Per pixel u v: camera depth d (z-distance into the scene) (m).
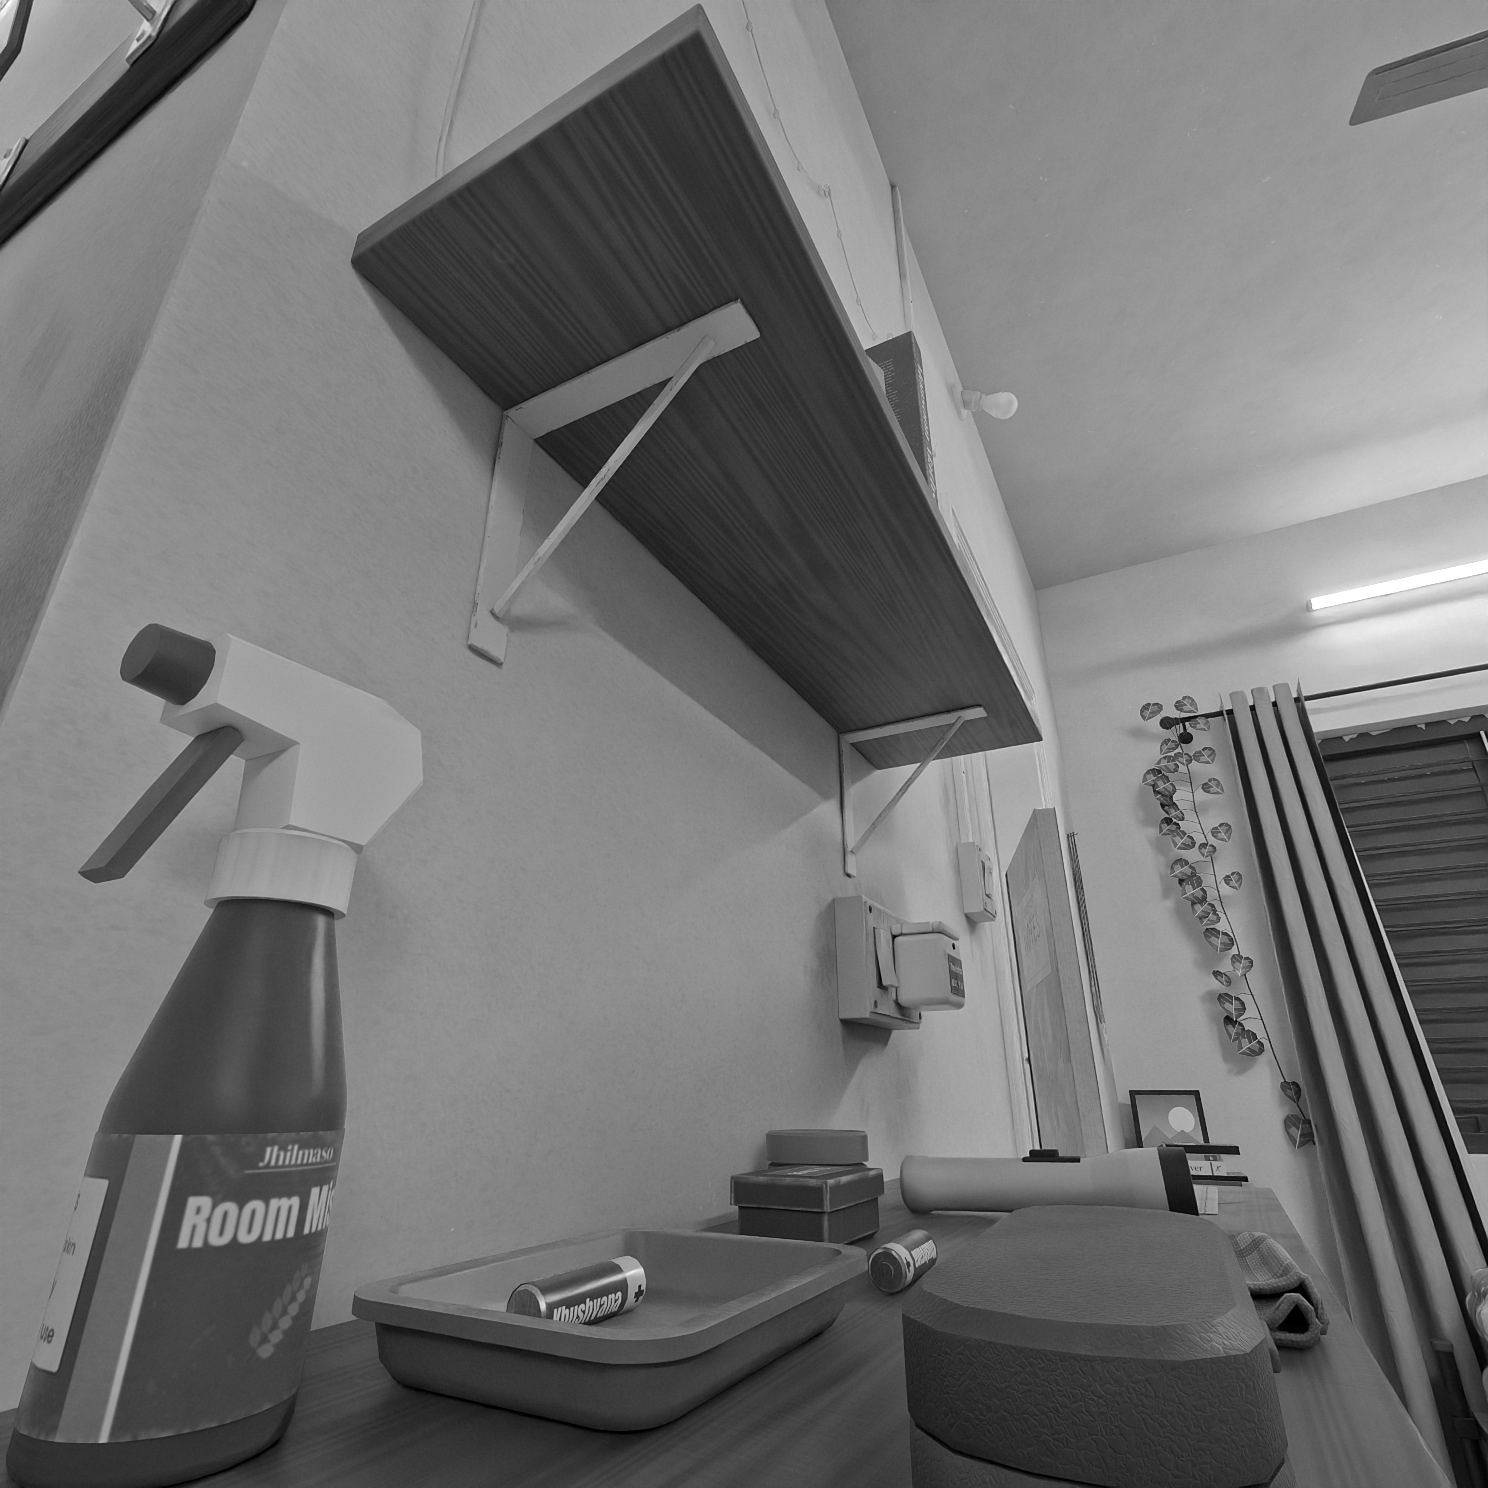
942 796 1.113
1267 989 2.319
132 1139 0.163
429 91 0.405
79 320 0.313
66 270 0.355
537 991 0.357
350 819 0.215
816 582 0.545
